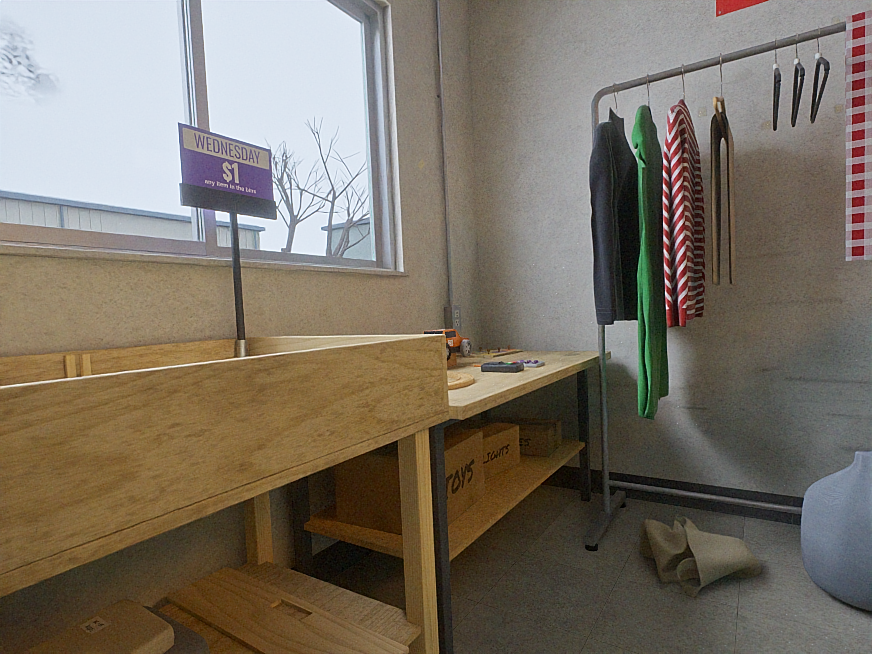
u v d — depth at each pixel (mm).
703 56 1821
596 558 1592
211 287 1221
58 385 432
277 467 626
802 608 1291
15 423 407
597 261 1561
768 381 1780
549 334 2211
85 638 726
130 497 481
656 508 1954
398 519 1263
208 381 550
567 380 2180
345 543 1597
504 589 1440
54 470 429
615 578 1471
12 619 891
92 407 454
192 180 1127
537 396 2261
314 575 1486
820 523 1300
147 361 1055
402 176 1879
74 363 933
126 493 478
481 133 2324
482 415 2291
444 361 959
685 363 1922
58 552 431
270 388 619
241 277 1291
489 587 1454
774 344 1763
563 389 2193
